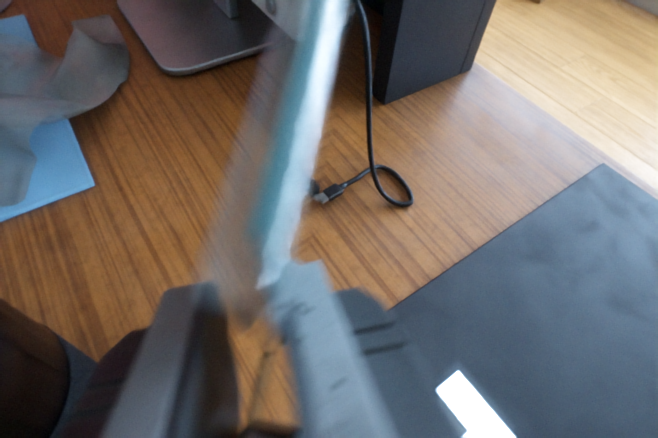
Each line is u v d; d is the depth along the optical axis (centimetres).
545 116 46.3
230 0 51.9
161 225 35.6
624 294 32.9
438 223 36.8
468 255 34.7
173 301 5.3
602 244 35.8
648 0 211.9
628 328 31.2
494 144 43.2
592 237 36.2
